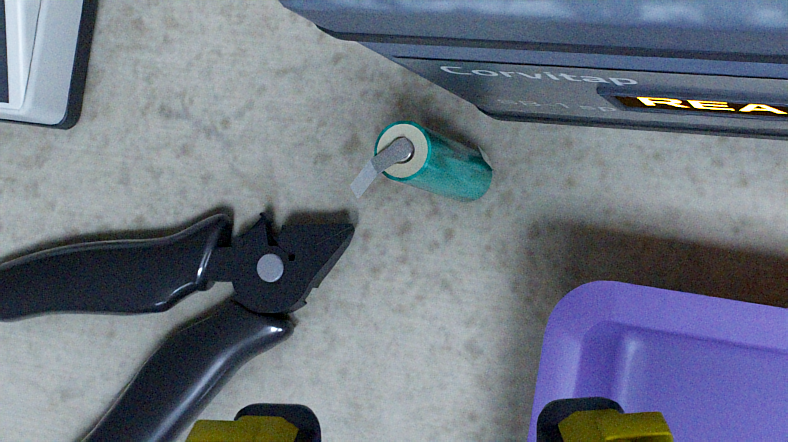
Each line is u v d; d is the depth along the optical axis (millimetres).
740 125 362
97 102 450
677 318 348
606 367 379
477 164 395
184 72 441
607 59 297
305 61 428
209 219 424
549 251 400
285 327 414
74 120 445
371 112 420
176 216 438
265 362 425
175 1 444
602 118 381
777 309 340
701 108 340
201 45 440
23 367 451
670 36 267
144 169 443
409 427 409
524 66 314
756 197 384
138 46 447
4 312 442
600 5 261
